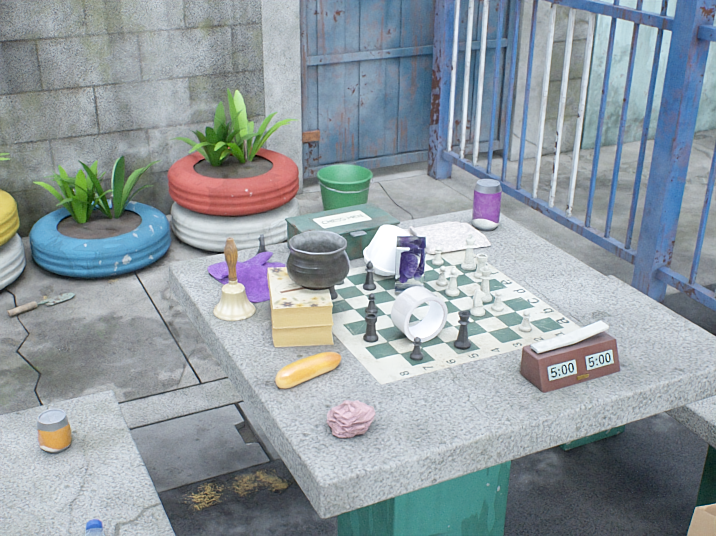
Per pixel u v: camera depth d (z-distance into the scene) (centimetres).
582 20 472.2
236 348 163.9
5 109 363.8
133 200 403.0
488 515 192.3
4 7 348.7
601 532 224.2
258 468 245.8
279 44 403.4
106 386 282.1
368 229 197.6
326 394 150.5
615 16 324.0
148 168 400.1
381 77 439.2
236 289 173.3
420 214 416.3
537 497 236.0
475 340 167.3
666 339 168.5
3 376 286.8
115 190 361.7
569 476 244.0
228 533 222.5
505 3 454.4
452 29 428.0
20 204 381.6
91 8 362.9
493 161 487.4
